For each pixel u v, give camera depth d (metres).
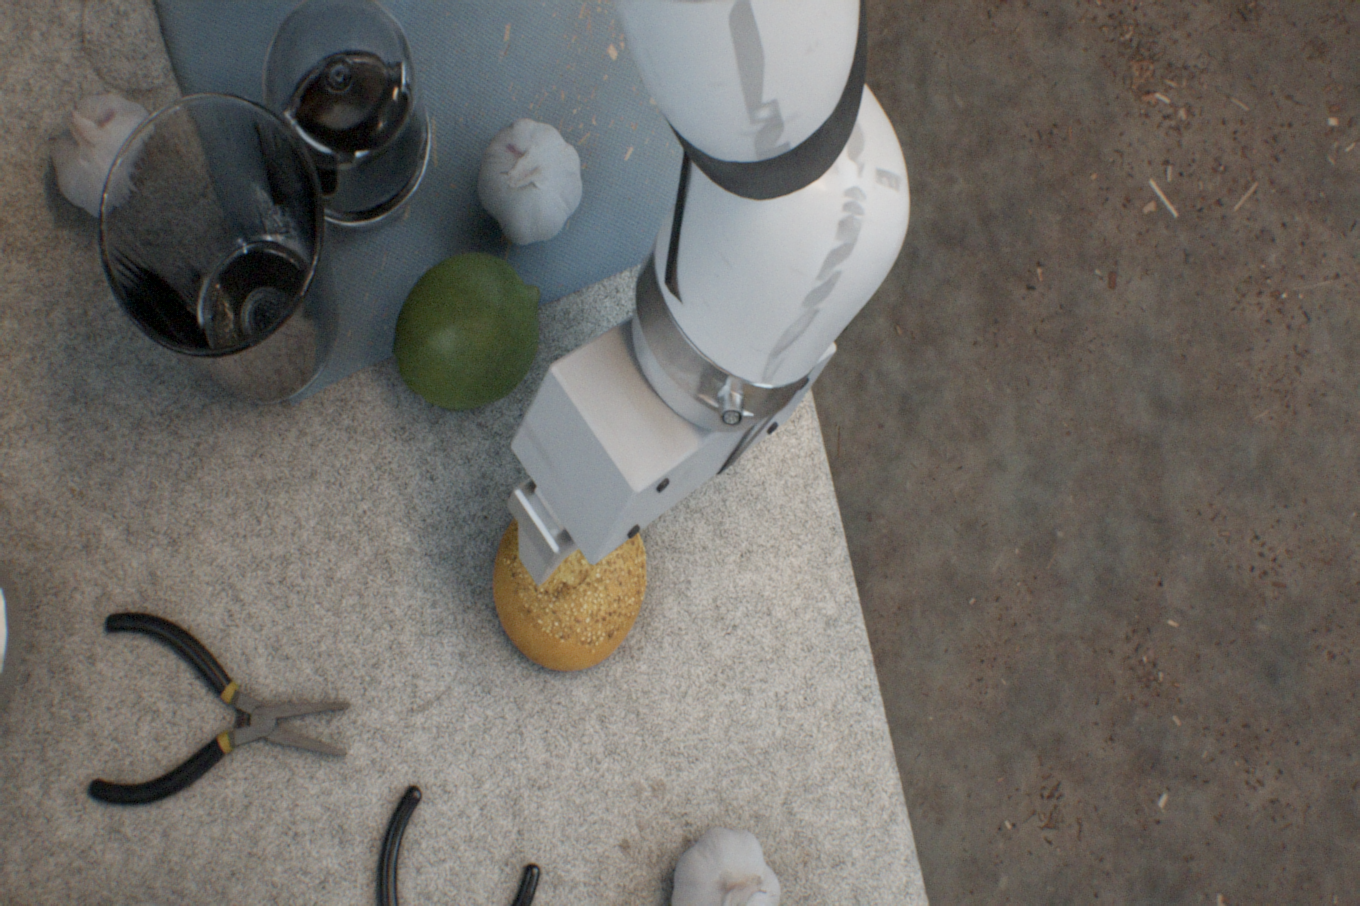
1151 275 1.754
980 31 1.772
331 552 0.784
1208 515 1.725
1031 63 1.773
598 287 0.813
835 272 0.584
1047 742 1.677
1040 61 1.774
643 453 0.631
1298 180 1.785
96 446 0.780
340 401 0.794
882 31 1.762
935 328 1.724
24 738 0.759
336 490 0.788
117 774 0.761
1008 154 1.757
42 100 0.799
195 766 0.758
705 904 0.741
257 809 0.765
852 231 0.576
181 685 0.769
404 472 0.792
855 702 0.798
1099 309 1.744
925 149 1.749
